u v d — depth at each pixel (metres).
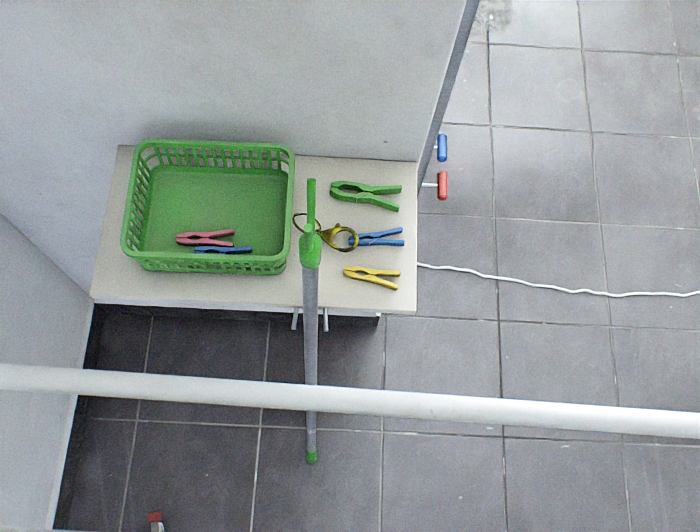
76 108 0.853
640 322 1.798
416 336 1.757
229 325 1.746
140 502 1.586
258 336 1.739
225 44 0.722
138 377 0.420
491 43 2.104
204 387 0.419
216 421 1.659
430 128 0.902
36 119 0.882
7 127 0.904
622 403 1.718
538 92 2.045
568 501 1.627
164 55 0.744
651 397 1.727
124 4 0.671
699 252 1.878
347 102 0.815
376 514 1.599
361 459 1.642
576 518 1.614
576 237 1.878
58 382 0.416
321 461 1.636
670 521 1.621
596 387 1.730
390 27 0.686
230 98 0.818
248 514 1.587
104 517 1.571
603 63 2.095
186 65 0.760
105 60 0.757
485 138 1.980
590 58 2.099
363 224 0.905
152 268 0.855
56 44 0.734
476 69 2.066
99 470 1.607
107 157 0.972
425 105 0.814
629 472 1.658
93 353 1.668
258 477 1.617
